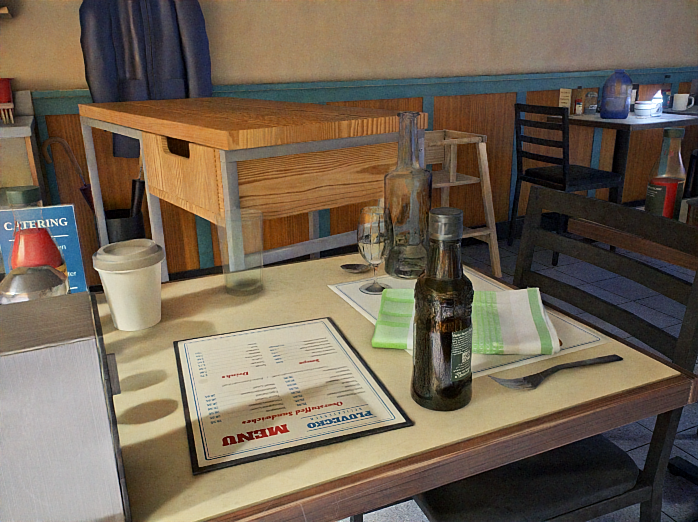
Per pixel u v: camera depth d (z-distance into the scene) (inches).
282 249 48.51
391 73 125.67
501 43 134.96
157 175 55.68
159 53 101.39
